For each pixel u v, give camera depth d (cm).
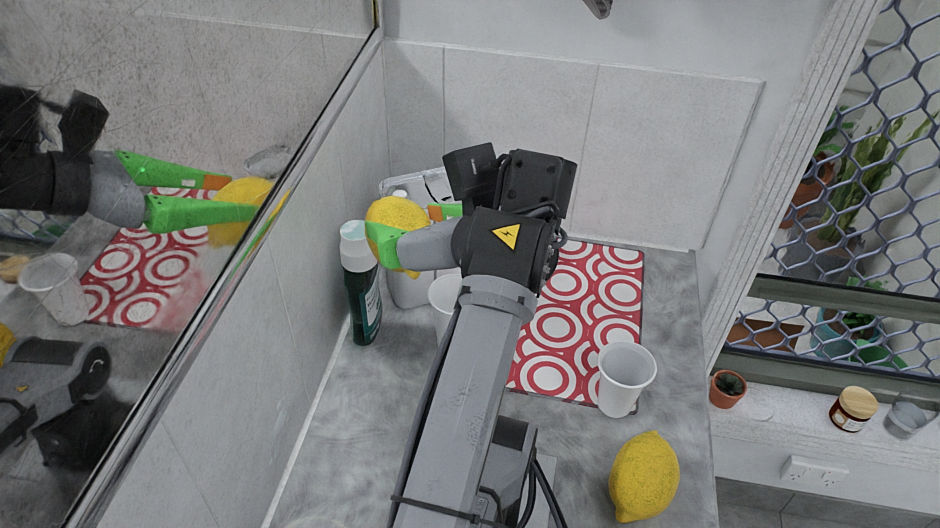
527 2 85.0
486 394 42.9
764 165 94.3
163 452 50.5
